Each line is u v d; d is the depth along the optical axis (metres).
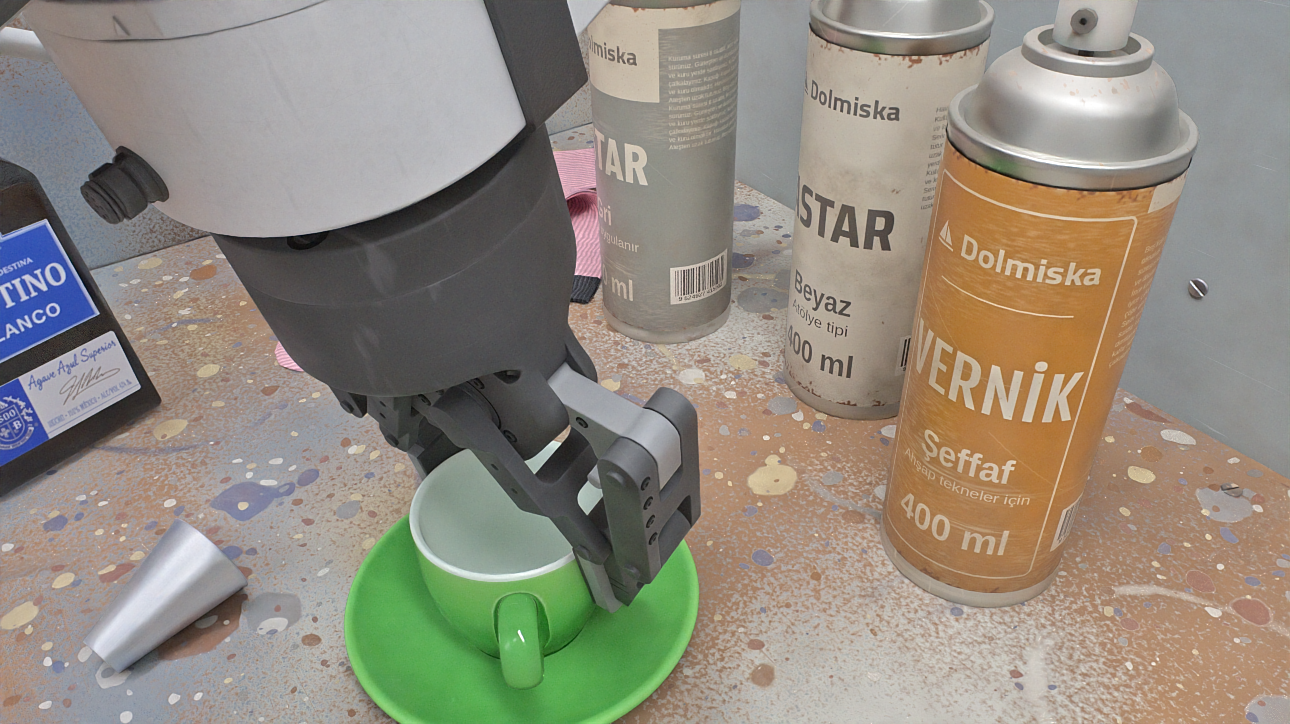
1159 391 0.435
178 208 0.174
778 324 0.494
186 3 0.138
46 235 0.384
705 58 0.403
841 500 0.391
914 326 0.320
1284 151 0.356
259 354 0.483
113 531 0.387
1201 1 0.361
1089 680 0.321
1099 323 0.276
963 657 0.330
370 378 0.211
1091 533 0.373
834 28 0.344
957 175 0.275
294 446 0.426
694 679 0.325
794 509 0.388
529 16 0.169
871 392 0.422
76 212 0.537
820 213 0.386
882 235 0.377
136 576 0.334
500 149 0.179
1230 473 0.399
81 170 0.529
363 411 0.314
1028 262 0.267
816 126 0.371
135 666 0.335
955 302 0.290
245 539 0.382
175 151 0.160
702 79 0.408
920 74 0.340
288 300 0.197
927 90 0.343
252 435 0.433
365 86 0.154
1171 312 0.416
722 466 0.410
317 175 0.162
